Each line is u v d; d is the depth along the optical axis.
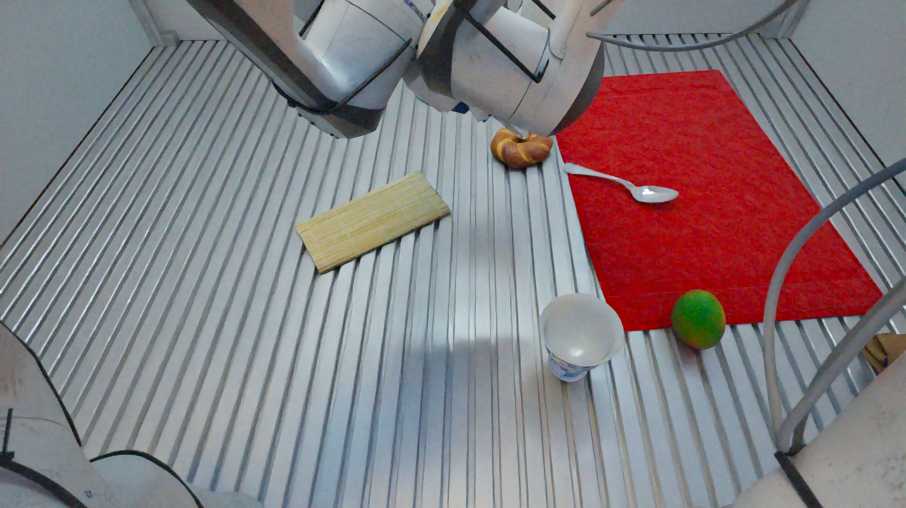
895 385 0.217
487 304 0.722
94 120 1.026
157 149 0.967
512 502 0.559
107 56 1.061
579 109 0.477
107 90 1.062
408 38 0.458
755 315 0.692
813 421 0.603
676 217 0.809
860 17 0.931
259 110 1.038
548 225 0.819
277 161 0.934
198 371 0.672
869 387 0.238
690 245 0.772
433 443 0.602
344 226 0.815
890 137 0.862
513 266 0.778
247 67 1.140
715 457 0.581
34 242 0.827
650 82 1.044
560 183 0.881
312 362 0.674
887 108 0.869
